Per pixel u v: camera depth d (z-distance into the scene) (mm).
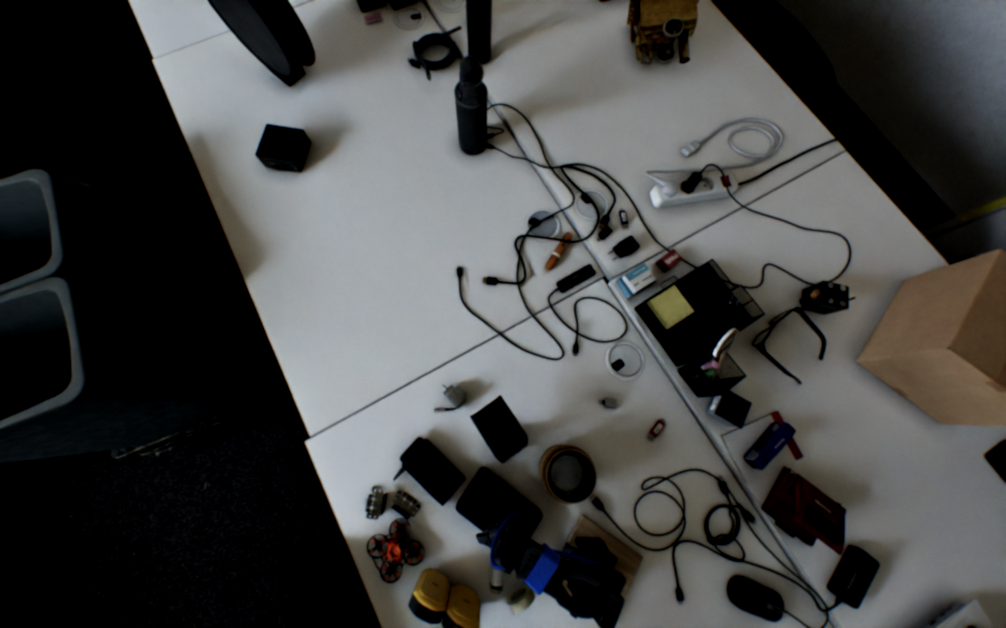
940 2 1620
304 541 1490
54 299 877
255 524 1501
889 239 1056
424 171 1100
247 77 1169
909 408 936
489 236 1052
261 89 1159
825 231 1053
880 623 816
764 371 951
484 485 850
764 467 854
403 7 1256
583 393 943
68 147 1914
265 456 1566
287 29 958
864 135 2057
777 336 975
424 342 971
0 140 1658
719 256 1029
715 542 856
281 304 987
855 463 899
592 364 962
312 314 982
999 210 1254
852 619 816
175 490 1525
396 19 1242
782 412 926
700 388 895
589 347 973
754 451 876
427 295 1004
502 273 1025
